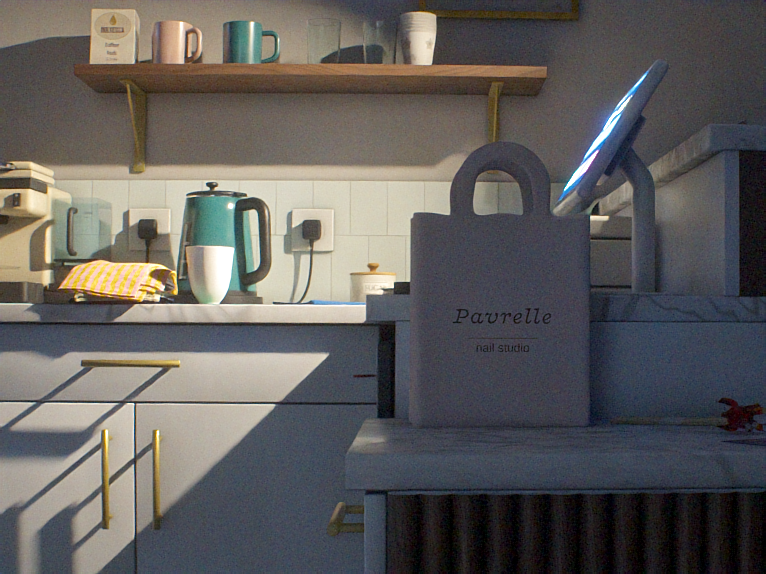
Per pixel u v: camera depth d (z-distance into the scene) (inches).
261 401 85.70
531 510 42.40
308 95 107.14
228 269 86.74
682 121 108.87
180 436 85.37
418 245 54.73
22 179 94.04
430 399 54.71
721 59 109.12
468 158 54.96
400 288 62.03
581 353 55.37
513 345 55.08
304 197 106.64
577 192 62.82
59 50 106.01
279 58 107.04
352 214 106.84
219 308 85.02
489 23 108.05
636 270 67.81
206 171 106.60
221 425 85.53
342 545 85.89
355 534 85.94
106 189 105.73
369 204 106.93
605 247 76.86
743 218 61.38
